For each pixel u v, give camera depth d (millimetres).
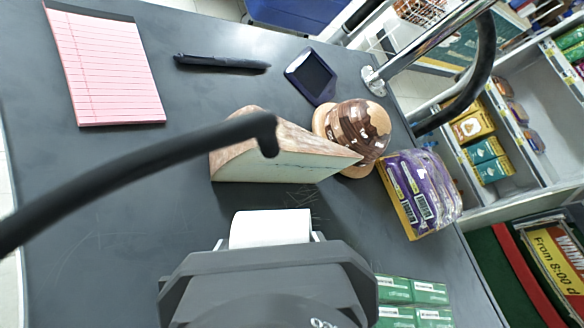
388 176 526
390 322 282
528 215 1483
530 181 1729
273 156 101
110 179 68
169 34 386
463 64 3555
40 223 65
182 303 148
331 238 406
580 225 1361
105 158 283
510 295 1563
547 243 1444
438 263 525
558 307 1451
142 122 315
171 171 315
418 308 313
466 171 1746
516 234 1522
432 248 533
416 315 310
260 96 436
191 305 146
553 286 1383
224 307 114
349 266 178
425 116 2044
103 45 320
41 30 297
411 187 499
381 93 641
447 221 512
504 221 1553
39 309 219
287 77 488
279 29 2108
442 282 510
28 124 259
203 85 384
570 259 1401
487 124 1694
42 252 231
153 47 364
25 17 294
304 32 2001
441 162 559
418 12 2346
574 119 1593
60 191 66
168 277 192
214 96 388
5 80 264
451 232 593
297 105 477
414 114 1352
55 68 289
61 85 286
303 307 112
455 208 528
